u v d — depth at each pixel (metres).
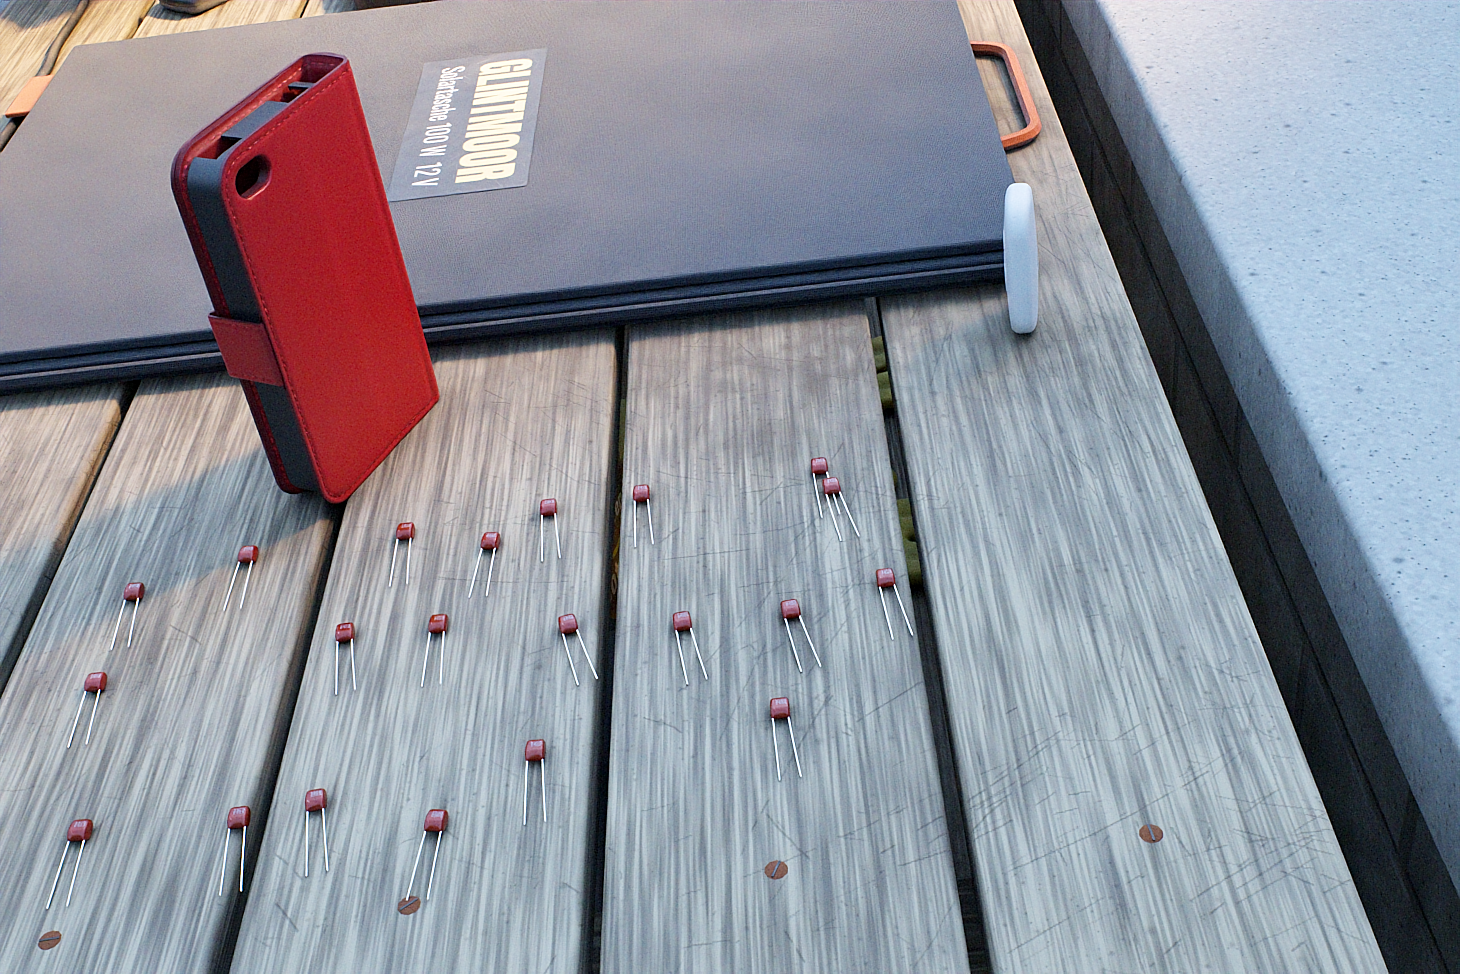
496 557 0.634
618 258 0.757
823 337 0.725
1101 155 1.124
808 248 0.745
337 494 0.666
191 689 0.596
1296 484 0.670
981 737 0.537
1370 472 0.623
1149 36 0.929
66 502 0.694
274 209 0.603
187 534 0.667
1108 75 0.967
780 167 0.806
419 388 0.704
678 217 0.780
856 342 0.719
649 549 0.628
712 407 0.694
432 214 0.809
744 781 0.533
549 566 0.627
